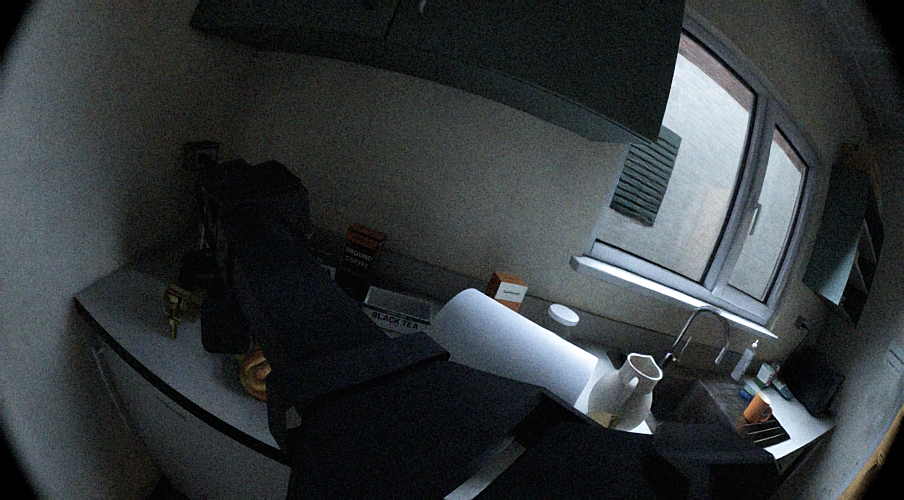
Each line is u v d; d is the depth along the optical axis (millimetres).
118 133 363
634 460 67
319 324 110
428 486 60
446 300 924
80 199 298
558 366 438
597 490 59
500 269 910
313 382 76
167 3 320
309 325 107
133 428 473
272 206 176
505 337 480
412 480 59
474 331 491
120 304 380
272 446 334
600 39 431
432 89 774
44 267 208
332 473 54
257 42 610
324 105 789
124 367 371
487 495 64
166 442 442
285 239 155
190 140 623
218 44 560
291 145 822
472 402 91
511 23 434
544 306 921
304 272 139
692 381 864
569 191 839
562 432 91
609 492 57
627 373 528
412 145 819
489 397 96
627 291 921
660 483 54
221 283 252
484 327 494
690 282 966
